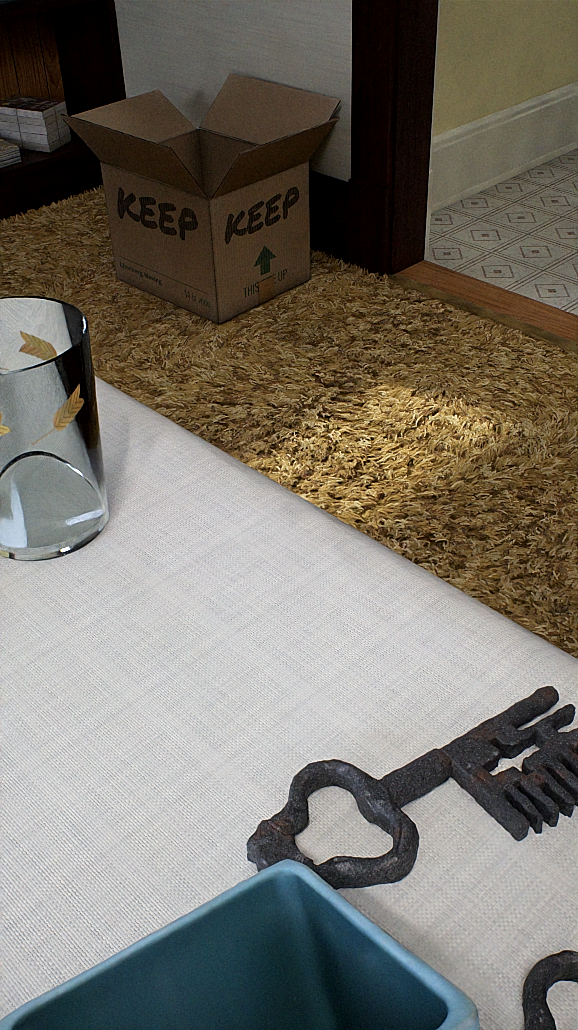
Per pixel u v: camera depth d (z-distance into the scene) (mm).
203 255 2186
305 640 446
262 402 2014
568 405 1968
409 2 2085
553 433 1901
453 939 335
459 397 2007
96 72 2869
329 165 2417
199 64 2586
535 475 1795
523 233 2604
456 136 2677
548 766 379
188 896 351
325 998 281
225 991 272
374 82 2185
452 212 2726
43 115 2752
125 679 431
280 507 521
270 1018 278
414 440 1895
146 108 2430
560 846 361
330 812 376
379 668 431
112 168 2268
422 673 428
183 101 2695
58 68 2983
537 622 1511
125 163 2199
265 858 348
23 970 332
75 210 2827
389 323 2256
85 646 447
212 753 399
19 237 2699
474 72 2638
